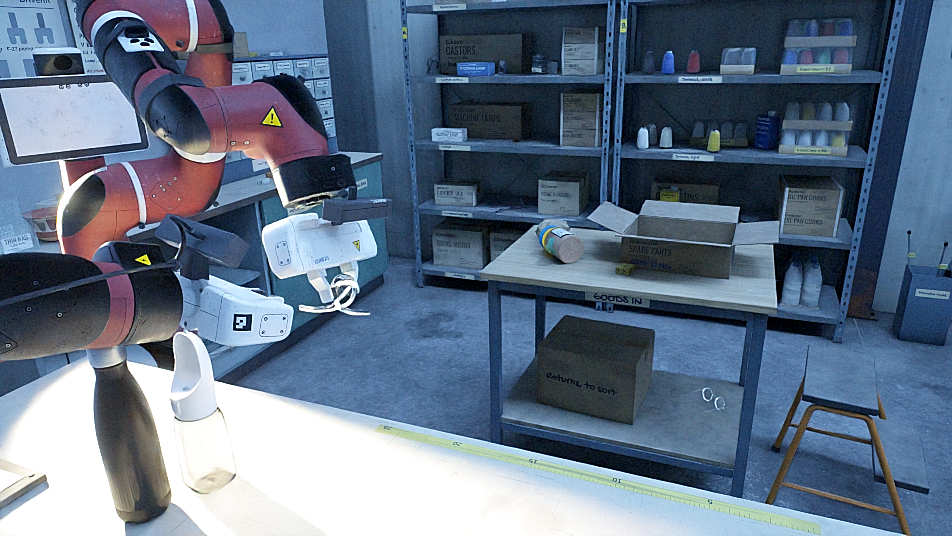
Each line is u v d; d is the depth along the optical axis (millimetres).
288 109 851
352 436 1037
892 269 3499
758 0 3243
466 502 882
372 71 4316
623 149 3405
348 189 917
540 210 3722
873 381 1992
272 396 1161
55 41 2567
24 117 1218
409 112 3744
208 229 679
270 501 894
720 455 2055
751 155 3145
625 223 2178
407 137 4377
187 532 841
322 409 1116
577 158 3971
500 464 959
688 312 1900
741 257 2173
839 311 3192
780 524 827
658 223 2273
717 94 3549
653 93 3676
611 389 2217
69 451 1018
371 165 3816
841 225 3360
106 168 1274
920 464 1955
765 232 2003
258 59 3251
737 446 1974
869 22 3179
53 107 1246
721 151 3272
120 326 602
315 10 4067
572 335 2365
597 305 3685
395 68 4244
